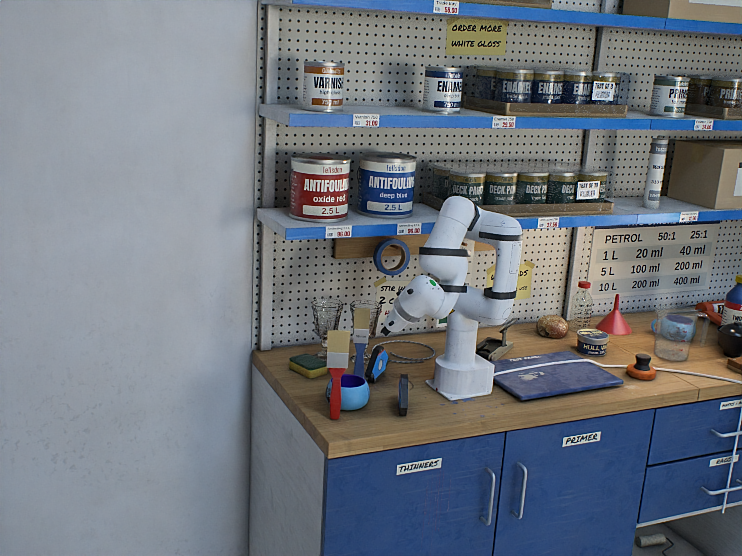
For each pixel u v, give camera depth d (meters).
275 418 2.302
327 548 2.021
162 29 2.143
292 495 2.206
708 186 2.715
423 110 2.285
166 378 2.403
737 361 2.510
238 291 2.417
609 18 2.325
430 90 2.254
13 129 2.069
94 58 2.098
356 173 2.457
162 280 2.320
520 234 2.088
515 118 2.293
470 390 2.223
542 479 2.238
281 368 2.347
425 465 2.070
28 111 2.072
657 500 2.439
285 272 2.453
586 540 2.367
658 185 2.634
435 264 2.047
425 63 2.449
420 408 2.143
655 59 2.768
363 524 2.044
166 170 2.243
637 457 2.358
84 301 2.252
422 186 2.554
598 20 2.313
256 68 2.263
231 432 2.531
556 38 2.599
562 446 2.233
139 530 2.499
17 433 2.277
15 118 2.064
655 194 2.641
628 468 2.356
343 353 2.006
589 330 2.622
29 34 2.027
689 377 2.448
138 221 2.251
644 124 2.472
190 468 2.510
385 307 2.618
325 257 2.491
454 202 2.068
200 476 2.530
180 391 2.430
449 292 2.065
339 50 2.336
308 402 2.142
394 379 2.315
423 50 2.435
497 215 2.101
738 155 2.679
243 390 2.509
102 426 2.366
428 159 2.538
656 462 2.394
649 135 2.844
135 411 2.393
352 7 2.029
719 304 3.013
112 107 2.146
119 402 2.367
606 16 2.319
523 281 2.800
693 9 2.468
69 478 2.369
